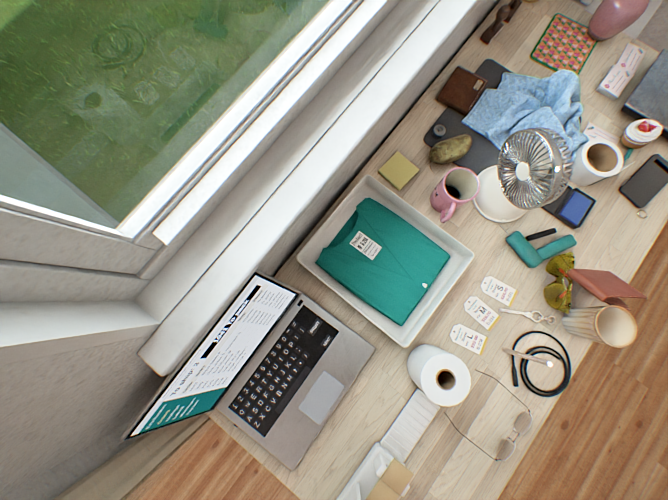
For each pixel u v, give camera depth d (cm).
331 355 61.3
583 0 83.9
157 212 31.2
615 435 129.2
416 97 74.1
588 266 66.0
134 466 43.0
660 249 143.6
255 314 50.8
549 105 68.7
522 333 63.5
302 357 61.2
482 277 65.6
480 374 62.0
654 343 136.0
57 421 30.6
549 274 65.7
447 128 71.4
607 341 56.6
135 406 47.7
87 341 26.1
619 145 71.1
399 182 68.6
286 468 59.0
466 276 65.6
